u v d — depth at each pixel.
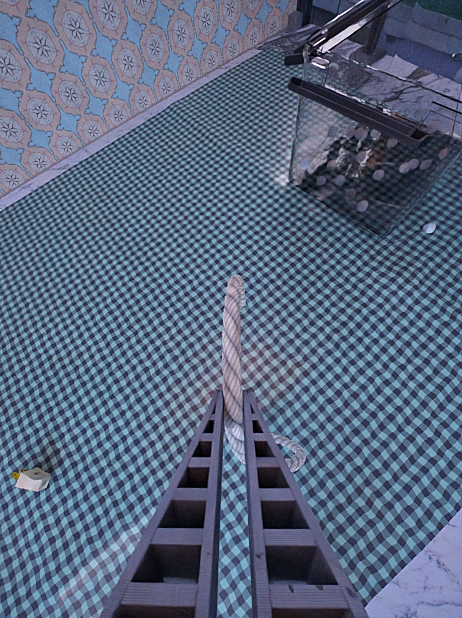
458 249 0.344
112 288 0.386
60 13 0.371
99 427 0.312
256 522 0.057
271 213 0.403
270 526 0.068
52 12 0.366
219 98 0.535
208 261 0.384
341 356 0.309
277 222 0.396
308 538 0.054
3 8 0.335
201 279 0.373
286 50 0.577
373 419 0.281
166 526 0.062
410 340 0.307
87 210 0.455
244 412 0.094
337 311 0.331
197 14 0.479
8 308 0.395
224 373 0.100
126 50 0.453
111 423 0.313
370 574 0.233
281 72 0.544
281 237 0.385
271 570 0.059
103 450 0.302
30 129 0.450
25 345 0.367
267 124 0.485
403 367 0.297
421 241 0.354
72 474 0.296
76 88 0.449
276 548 0.054
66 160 0.519
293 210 0.400
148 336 0.349
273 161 0.446
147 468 0.289
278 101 0.507
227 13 0.509
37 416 0.326
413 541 0.239
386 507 0.251
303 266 0.362
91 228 0.437
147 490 0.279
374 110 0.229
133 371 0.334
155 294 0.373
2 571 0.266
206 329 0.344
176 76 0.538
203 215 0.419
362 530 0.246
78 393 0.331
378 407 0.285
